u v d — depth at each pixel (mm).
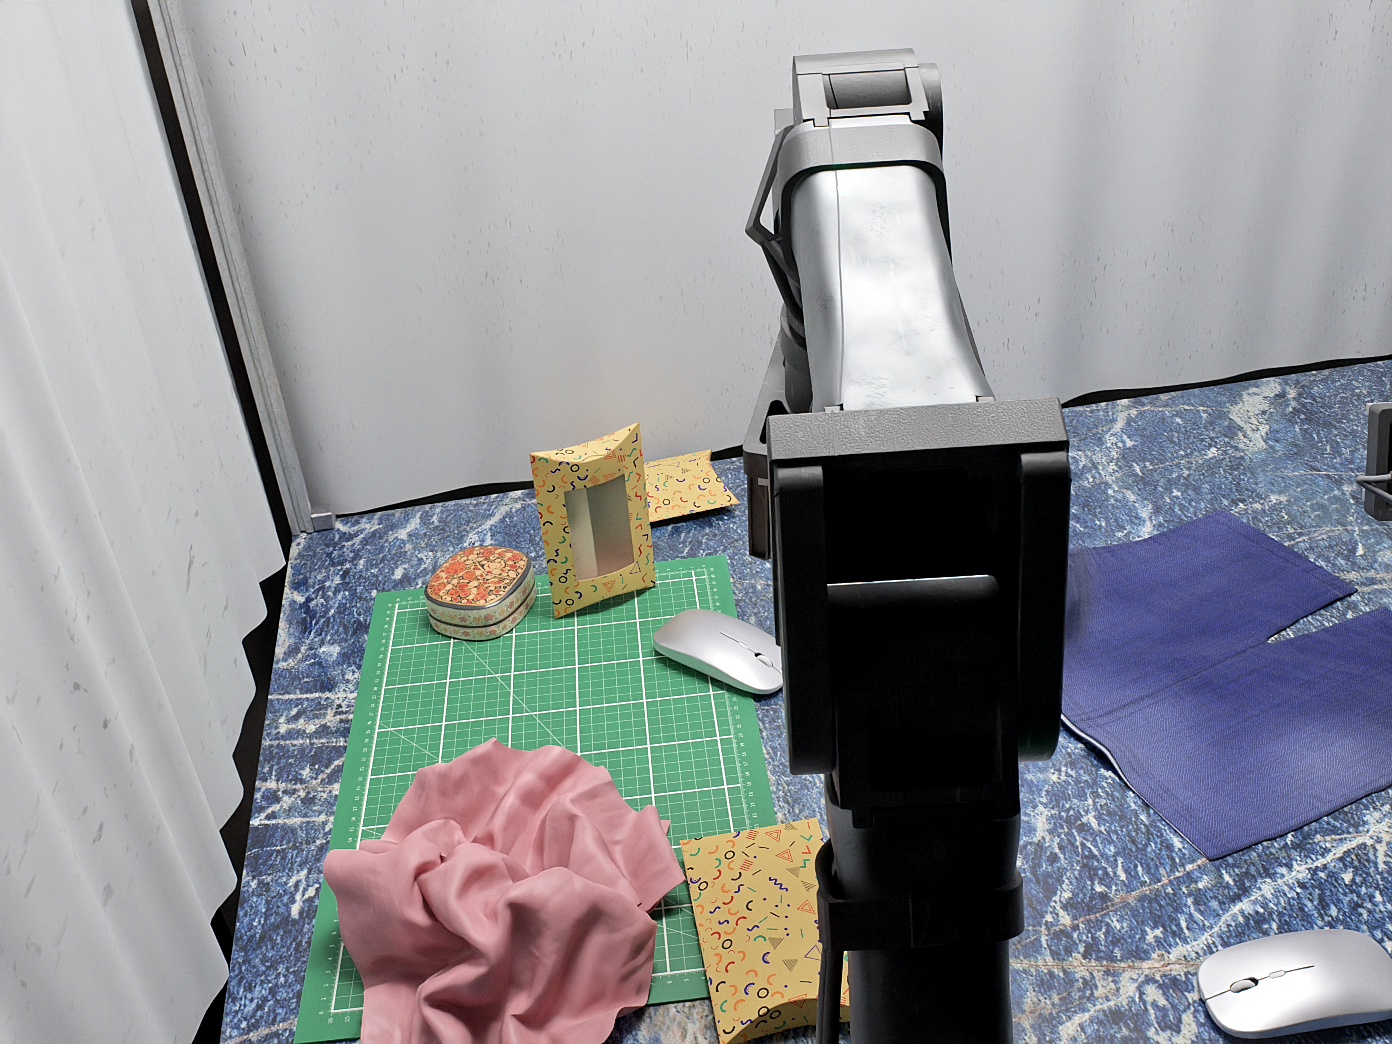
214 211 1071
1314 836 842
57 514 693
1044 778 905
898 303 450
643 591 1118
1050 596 403
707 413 1285
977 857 423
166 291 974
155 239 963
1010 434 393
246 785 1599
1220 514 1150
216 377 1082
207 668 949
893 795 422
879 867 424
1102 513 1170
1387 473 837
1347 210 1286
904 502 430
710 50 1109
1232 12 1161
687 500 1206
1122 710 952
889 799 422
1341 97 1224
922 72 552
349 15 1042
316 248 1129
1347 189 1274
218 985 801
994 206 1220
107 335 828
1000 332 1286
